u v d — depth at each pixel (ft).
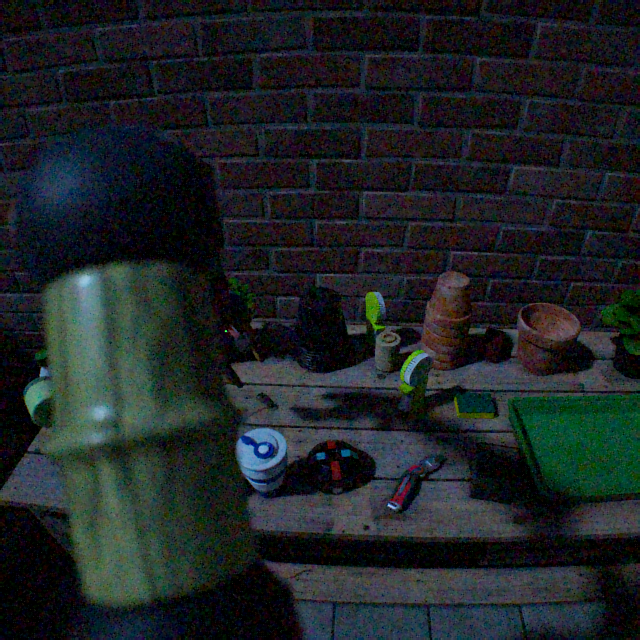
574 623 4.271
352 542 2.802
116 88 2.918
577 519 2.499
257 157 3.228
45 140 3.162
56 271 0.622
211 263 0.776
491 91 2.856
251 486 2.730
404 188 3.315
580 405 3.112
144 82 2.894
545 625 4.276
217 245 0.767
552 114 2.908
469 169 3.196
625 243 3.463
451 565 4.875
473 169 3.194
